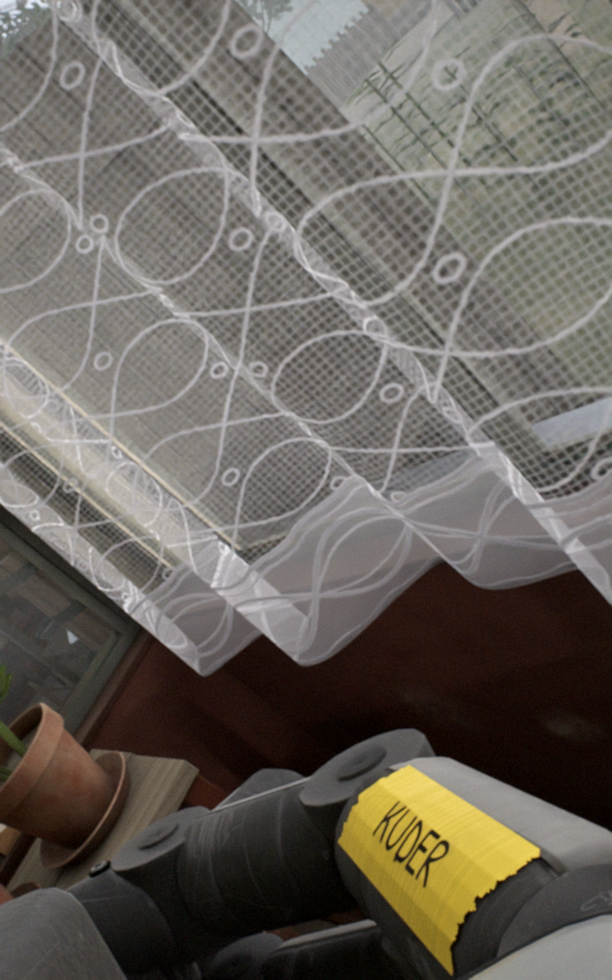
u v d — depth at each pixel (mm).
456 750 1134
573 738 950
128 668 1200
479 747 1091
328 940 110
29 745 962
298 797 103
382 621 937
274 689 1266
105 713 1163
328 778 103
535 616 789
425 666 976
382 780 91
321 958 106
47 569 1217
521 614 798
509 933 56
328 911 100
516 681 905
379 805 86
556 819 68
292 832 99
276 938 118
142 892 107
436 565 792
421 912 67
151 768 946
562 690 875
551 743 986
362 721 1205
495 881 61
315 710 1257
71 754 919
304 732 1353
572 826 66
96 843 897
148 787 918
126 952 104
